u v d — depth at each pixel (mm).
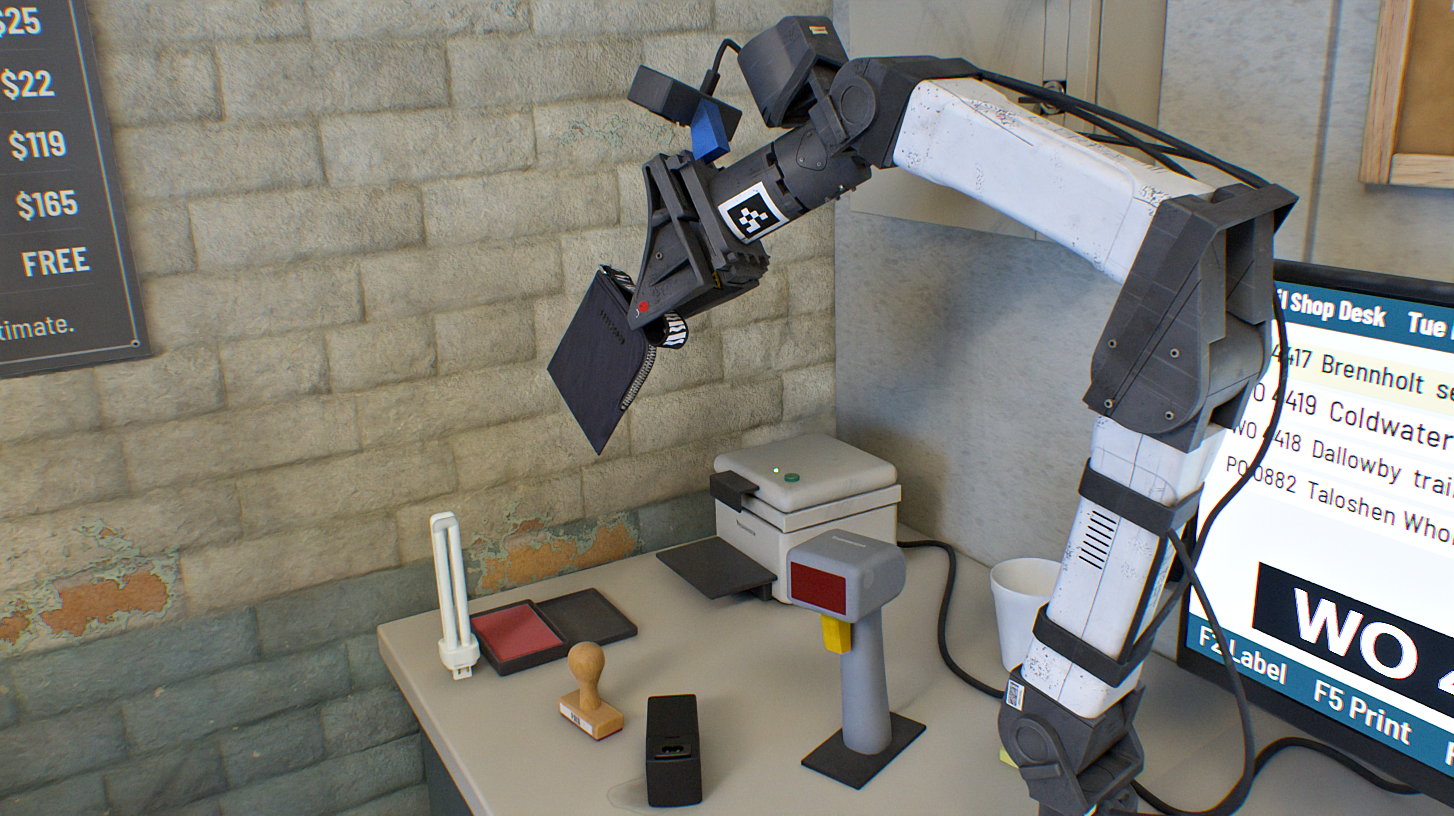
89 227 974
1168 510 625
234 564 1112
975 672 1021
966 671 1023
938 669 1028
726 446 1378
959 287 1201
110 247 986
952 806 840
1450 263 764
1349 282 661
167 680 1105
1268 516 736
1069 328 1075
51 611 1039
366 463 1156
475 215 1150
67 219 964
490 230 1162
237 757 1158
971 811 834
